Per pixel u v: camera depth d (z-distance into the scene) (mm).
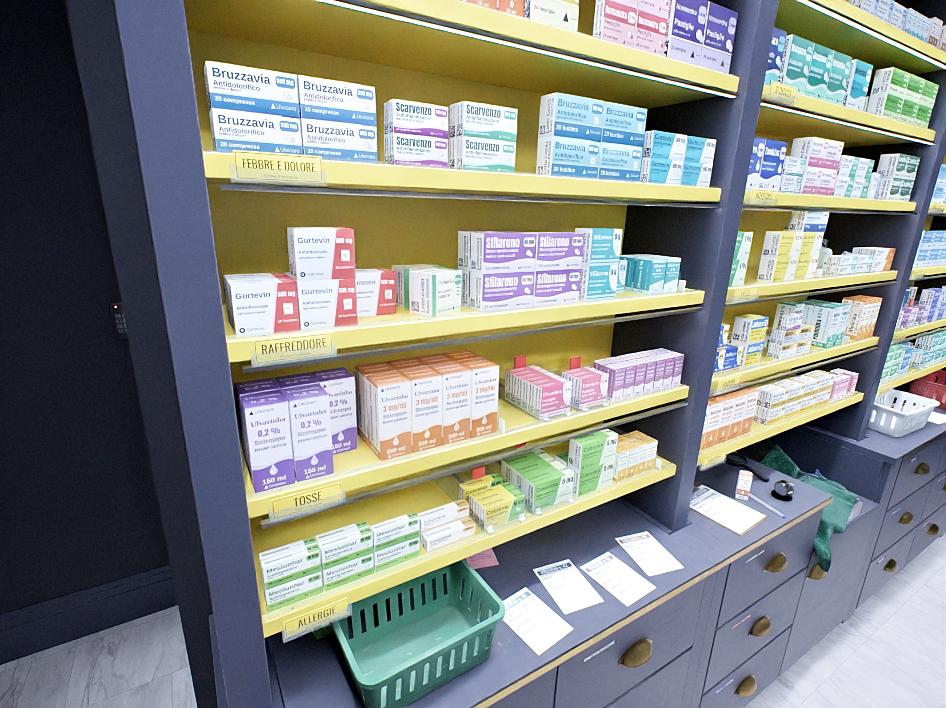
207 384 639
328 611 834
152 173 551
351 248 729
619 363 1160
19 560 1852
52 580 1927
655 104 1204
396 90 953
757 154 1189
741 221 1658
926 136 1609
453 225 1093
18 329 1678
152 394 889
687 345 1251
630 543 1314
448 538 984
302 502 756
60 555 1919
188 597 1021
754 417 1618
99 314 1785
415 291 841
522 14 775
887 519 2007
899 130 1500
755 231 1717
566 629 1040
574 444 1151
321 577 851
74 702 1759
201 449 656
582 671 1066
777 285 1361
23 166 1580
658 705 1315
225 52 796
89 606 2002
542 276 936
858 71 1328
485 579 1173
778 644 1700
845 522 1683
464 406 918
